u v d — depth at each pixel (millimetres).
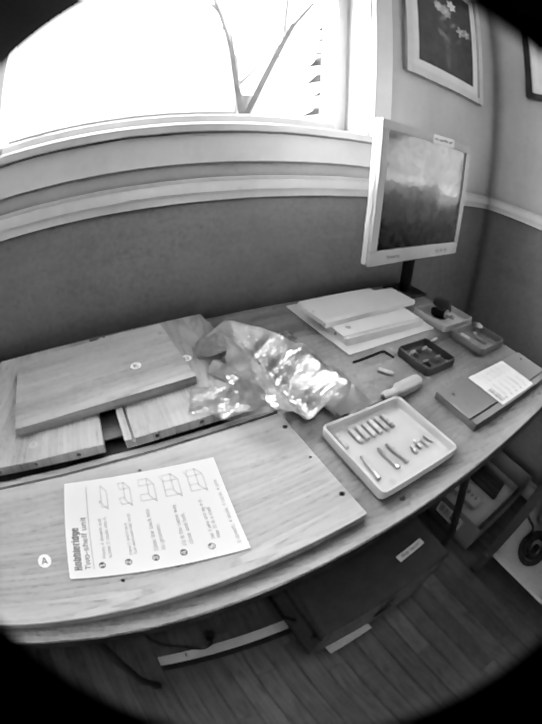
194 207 687
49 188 518
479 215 1139
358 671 674
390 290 928
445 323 846
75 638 221
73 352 579
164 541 337
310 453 468
